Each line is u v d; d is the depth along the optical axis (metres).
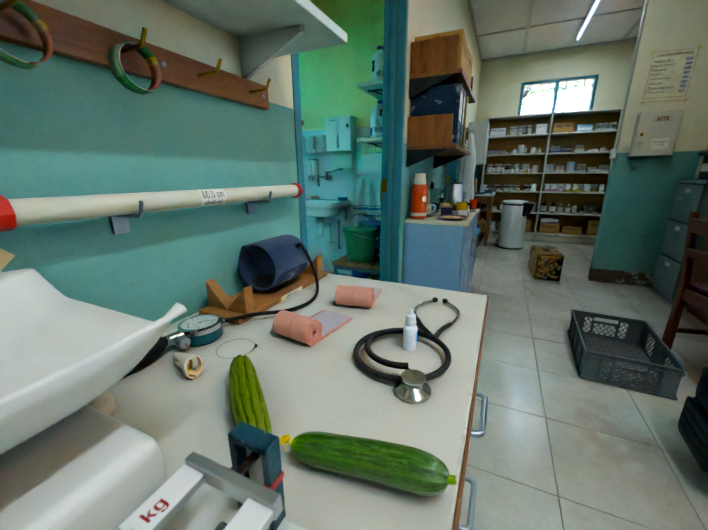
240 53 0.693
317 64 3.095
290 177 0.909
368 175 3.062
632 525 1.001
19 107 0.395
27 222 0.378
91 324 0.312
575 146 4.875
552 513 1.038
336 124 3.024
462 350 0.511
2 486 0.205
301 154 0.938
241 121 0.721
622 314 2.495
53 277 0.444
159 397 0.407
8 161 0.391
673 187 2.838
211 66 0.613
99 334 0.300
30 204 0.377
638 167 2.903
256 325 0.601
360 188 3.106
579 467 1.200
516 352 1.974
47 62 0.414
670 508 1.051
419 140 1.864
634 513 1.036
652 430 1.370
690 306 2.525
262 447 0.216
